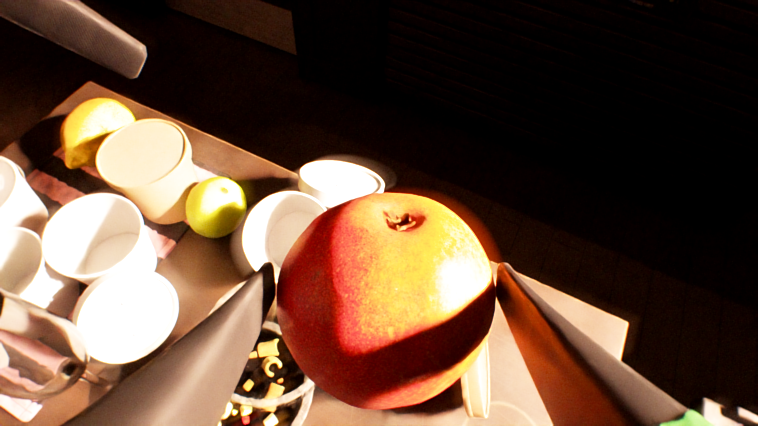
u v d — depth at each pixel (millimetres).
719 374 1347
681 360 1366
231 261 509
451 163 1742
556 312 109
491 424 428
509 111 1643
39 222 504
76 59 1978
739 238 1609
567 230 1600
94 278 416
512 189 1687
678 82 1266
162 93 1885
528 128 1666
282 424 367
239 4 1930
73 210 443
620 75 1330
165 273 498
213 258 510
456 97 1693
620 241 1584
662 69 1259
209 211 470
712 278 1519
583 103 1462
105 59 134
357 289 120
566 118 1537
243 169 578
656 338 1400
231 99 1880
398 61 1689
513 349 468
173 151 471
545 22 1327
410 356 122
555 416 95
